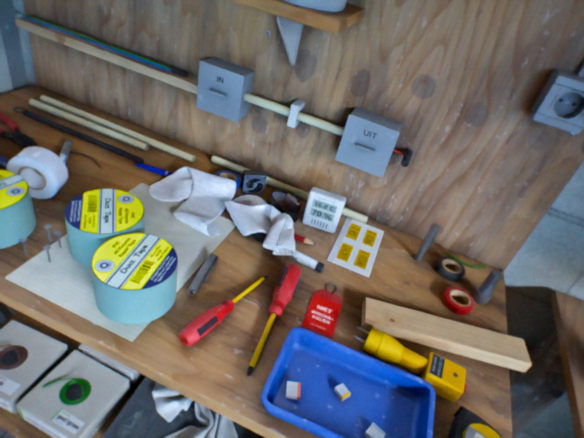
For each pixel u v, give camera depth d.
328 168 0.866
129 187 0.798
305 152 0.866
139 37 0.865
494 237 0.814
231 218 0.791
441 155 0.768
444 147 0.758
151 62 0.855
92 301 0.585
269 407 0.490
